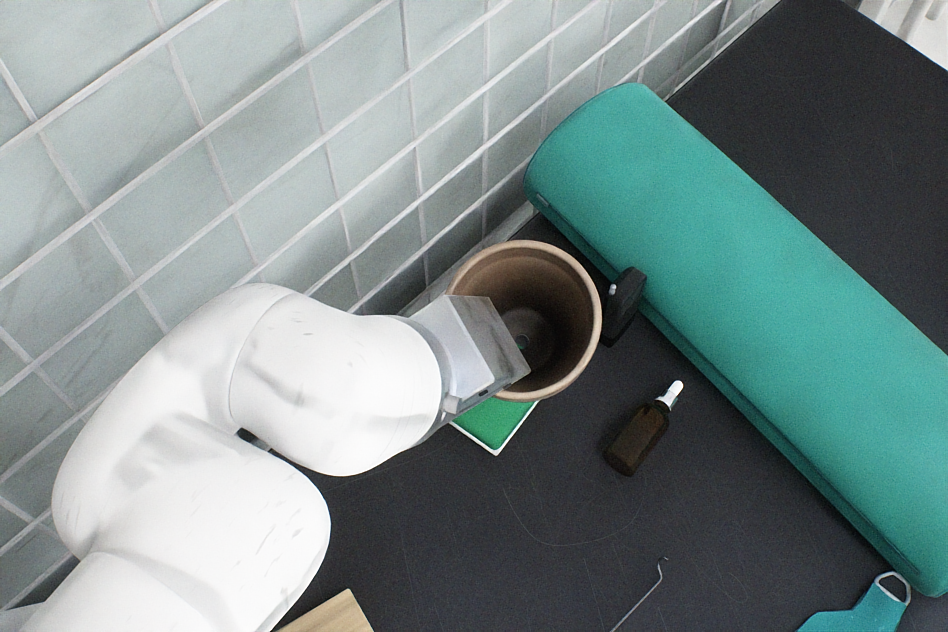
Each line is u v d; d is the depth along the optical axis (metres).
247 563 0.383
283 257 1.025
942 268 1.057
